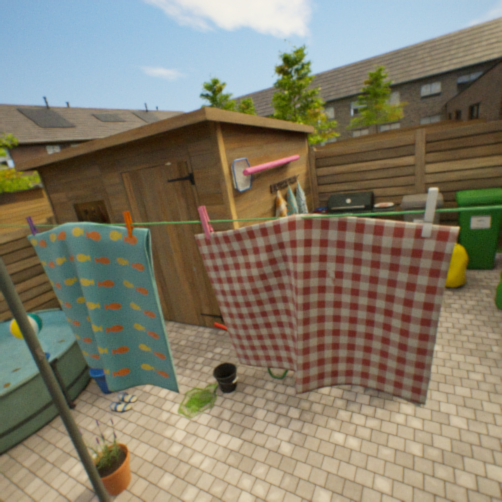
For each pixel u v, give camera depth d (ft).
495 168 12.760
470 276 12.453
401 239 1.566
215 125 8.970
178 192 10.456
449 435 6.412
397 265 1.628
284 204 12.919
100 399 9.316
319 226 1.790
